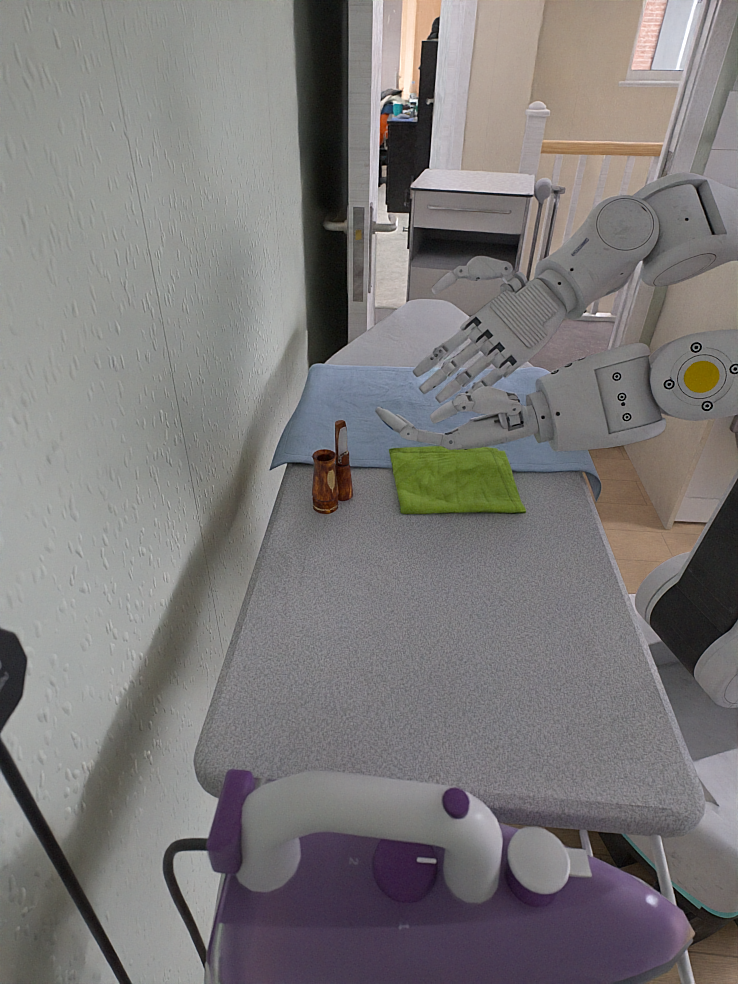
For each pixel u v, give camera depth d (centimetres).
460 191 225.9
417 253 256.2
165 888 65.4
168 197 55.3
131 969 57.6
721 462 195.3
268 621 56.8
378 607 58.5
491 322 69.4
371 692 50.9
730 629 91.2
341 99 175.5
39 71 35.9
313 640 55.1
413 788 31.8
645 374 62.3
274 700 50.1
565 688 51.6
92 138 42.0
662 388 59.9
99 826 49.0
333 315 185.4
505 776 45.3
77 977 47.1
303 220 124.8
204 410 68.6
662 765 46.3
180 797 68.4
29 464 36.7
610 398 62.6
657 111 387.1
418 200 232.8
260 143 87.0
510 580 61.8
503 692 51.1
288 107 104.5
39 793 40.1
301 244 124.0
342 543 65.9
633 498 222.7
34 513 37.5
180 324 59.9
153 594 57.0
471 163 324.4
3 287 33.6
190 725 70.3
